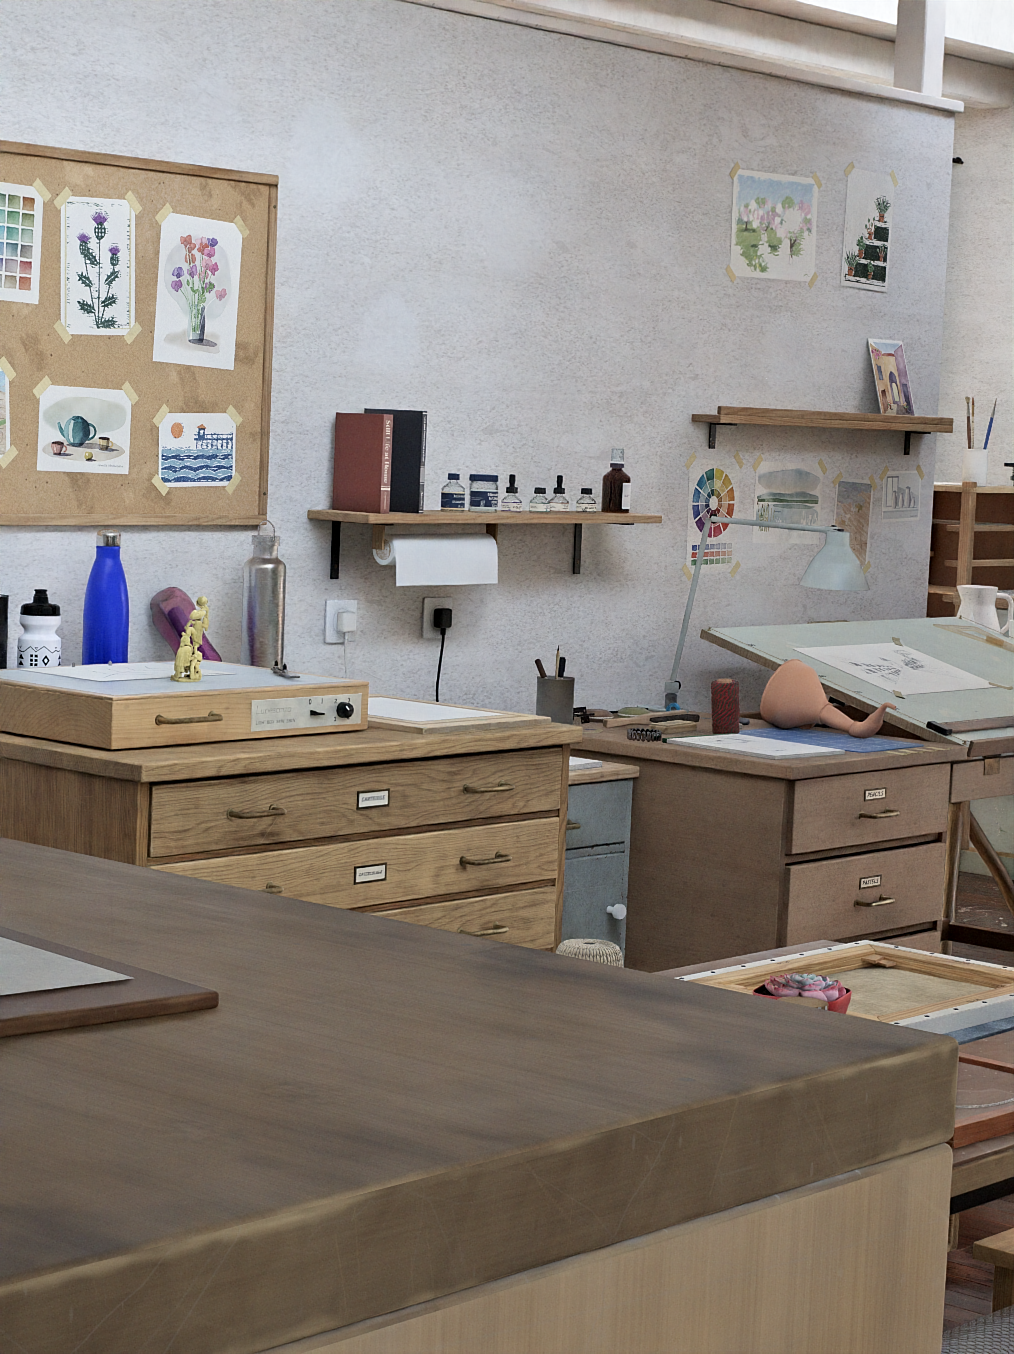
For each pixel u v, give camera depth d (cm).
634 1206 39.7
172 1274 33.0
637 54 601.9
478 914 475.4
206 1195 34.8
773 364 649.4
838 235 664.0
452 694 576.8
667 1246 40.4
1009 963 743.0
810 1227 43.1
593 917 543.3
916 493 699.2
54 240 486.6
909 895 564.7
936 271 696.9
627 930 557.3
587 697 609.8
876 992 314.0
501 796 477.0
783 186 645.5
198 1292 33.4
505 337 578.7
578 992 48.2
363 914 54.7
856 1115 43.8
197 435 515.6
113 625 485.8
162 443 509.4
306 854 442.9
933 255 695.2
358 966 49.6
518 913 483.2
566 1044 44.1
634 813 554.9
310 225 533.9
